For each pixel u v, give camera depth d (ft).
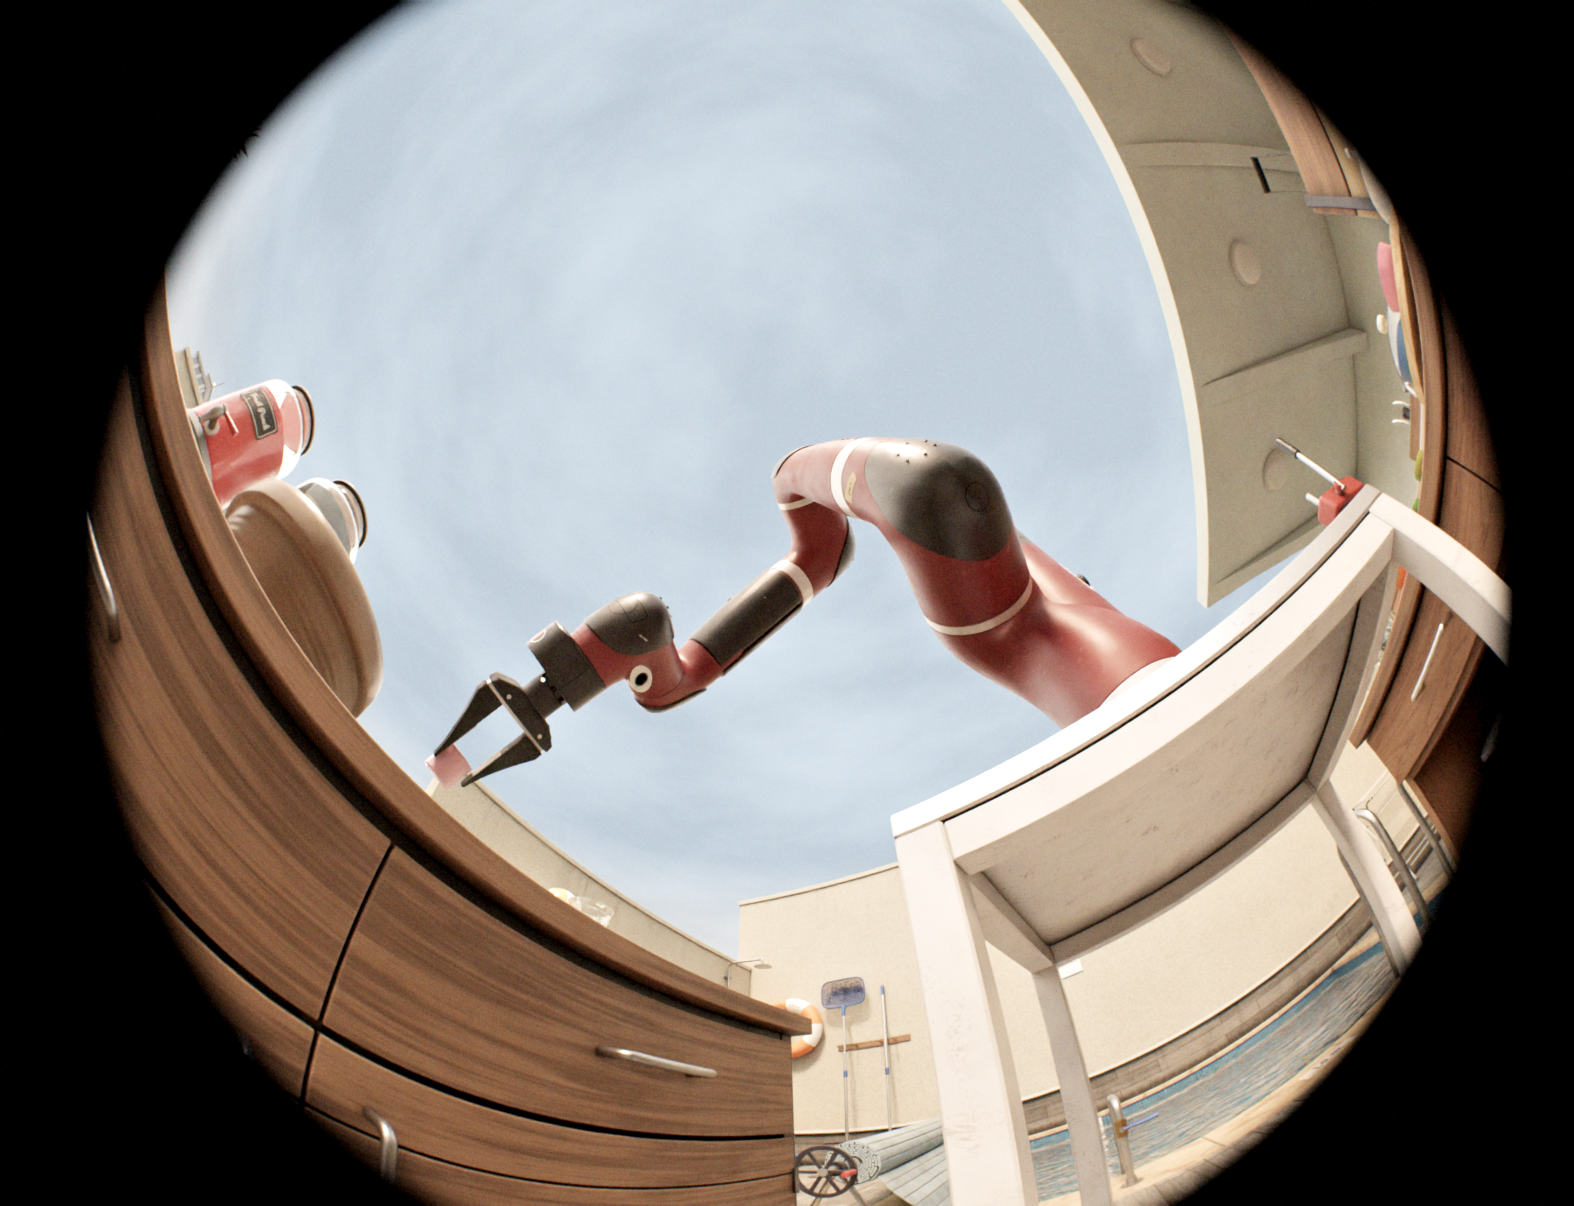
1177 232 4.821
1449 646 0.528
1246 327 5.482
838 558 2.806
